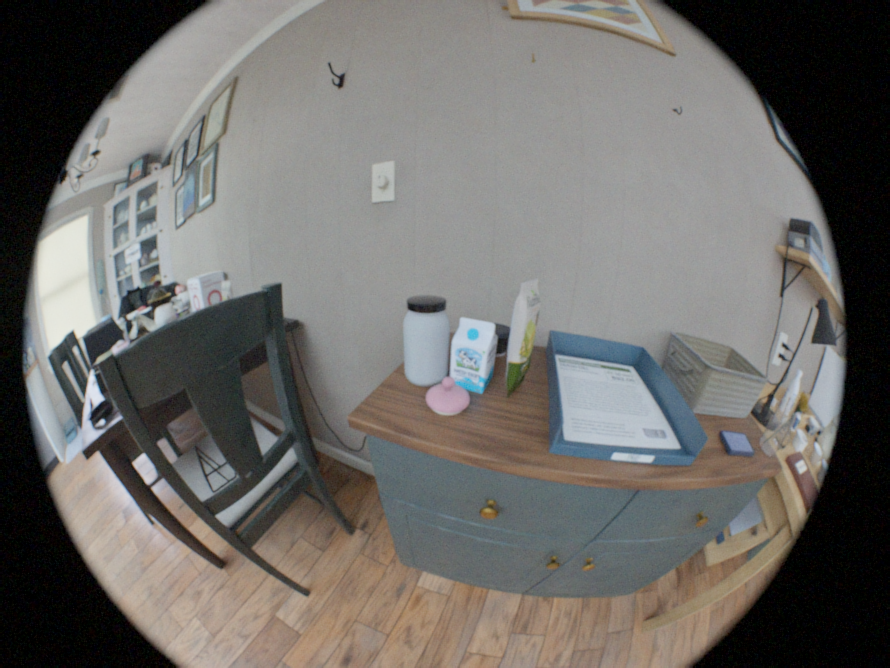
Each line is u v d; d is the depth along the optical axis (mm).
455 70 386
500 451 301
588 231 467
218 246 965
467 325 419
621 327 515
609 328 529
